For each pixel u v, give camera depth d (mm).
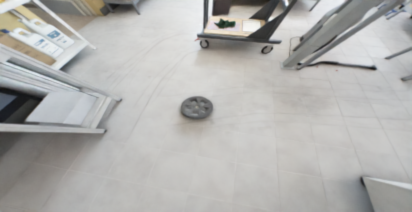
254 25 1185
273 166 738
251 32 1130
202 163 748
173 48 1320
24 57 444
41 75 787
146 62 1210
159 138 827
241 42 1368
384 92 1009
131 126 872
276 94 1005
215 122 884
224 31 1141
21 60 437
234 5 1837
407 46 1314
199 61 1214
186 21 1607
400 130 846
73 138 831
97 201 657
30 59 458
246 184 692
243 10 1753
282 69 1151
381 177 705
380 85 1047
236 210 635
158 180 704
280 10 1746
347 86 1043
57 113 665
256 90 1027
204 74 1124
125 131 854
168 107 949
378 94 999
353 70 1139
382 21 1577
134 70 1155
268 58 1230
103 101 827
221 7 1542
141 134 842
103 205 648
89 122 739
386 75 1104
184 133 844
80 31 1501
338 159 755
